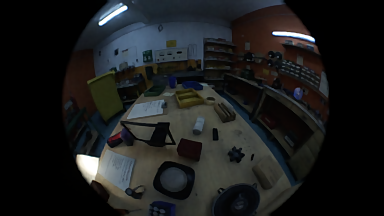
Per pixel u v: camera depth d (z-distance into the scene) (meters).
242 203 0.053
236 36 1.929
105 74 0.967
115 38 1.226
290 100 0.563
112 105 1.363
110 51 1.413
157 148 0.258
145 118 0.414
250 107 1.679
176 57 2.138
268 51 1.075
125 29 1.226
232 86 2.916
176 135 0.323
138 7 0.540
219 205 0.065
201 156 0.239
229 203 0.069
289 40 0.411
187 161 0.222
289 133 0.623
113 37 1.164
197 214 0.058
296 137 0.486
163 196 0.104
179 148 0.220
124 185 0.086
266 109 1.486
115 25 0.748
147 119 0.408
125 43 1.537
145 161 0.200
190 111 0.482
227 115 0.383
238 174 0.162
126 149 0.221
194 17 1.642
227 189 0.102
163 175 0.145
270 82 1.281
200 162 0.219
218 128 0.355
